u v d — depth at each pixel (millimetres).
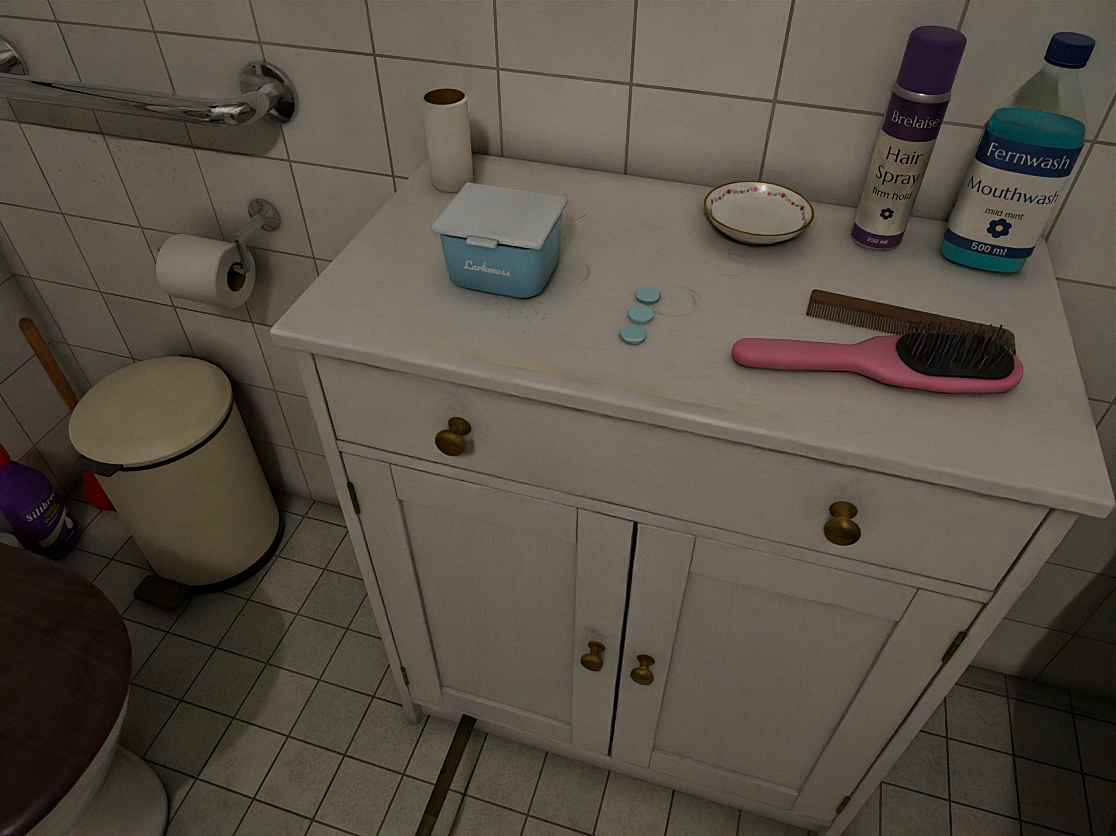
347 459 805
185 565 1359
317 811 1151
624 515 733
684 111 828
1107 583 1100
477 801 1162
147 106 927
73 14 969
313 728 1241
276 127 995
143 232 1198
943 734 1232
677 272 749
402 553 899
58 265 1314
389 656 1101
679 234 798
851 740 887
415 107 918
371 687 1291
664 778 1107
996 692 1281
